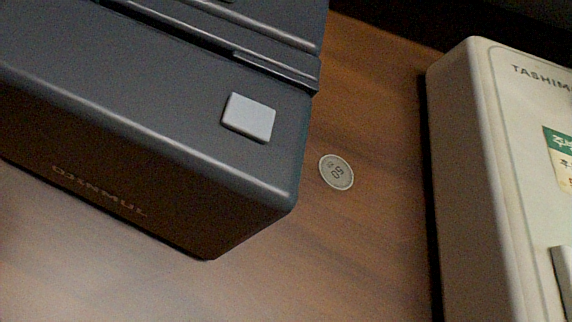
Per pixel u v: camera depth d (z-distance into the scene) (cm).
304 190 25.5
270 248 23.0
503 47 27.6
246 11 18.9
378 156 27.7
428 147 28.8
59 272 20.9
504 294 18.5
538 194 21.0
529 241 19.3
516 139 22.9
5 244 21.4
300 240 23.6
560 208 20.6
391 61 33.5
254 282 21.9
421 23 37.0
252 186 13.7
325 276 22.5
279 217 14.2
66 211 22.8
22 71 15.2
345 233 24.2
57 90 14.9
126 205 20.2
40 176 23.8
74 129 15.8
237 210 14.9
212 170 13.9
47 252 21.4
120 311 20.2
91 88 15.1
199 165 14.0
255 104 15.2
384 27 36.0
